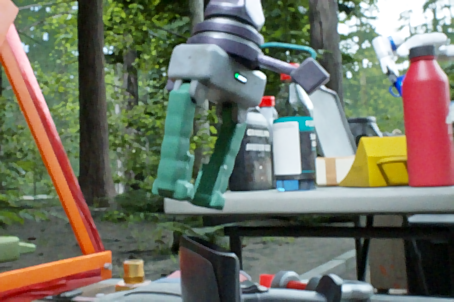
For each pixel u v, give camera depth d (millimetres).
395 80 3056
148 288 677
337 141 1777
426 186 983
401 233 1022
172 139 489
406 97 1014
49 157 777
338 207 980
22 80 744
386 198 943
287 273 693
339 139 1805
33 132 756
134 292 669
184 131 489
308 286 653
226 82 501
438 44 3238
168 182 486
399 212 934
